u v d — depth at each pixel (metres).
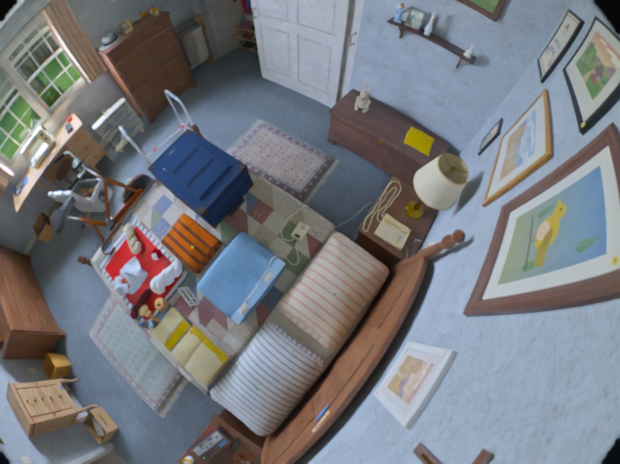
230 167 1.455
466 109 1.669
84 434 1.315
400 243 1.527
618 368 0.103
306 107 2.774
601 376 0.130
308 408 1.091
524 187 0.643
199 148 1.493
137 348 1.873
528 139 0.708
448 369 0.520
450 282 0.849
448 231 1.225
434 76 1.625
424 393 0.510
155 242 1.556
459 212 1.216
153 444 1.571
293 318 1.352
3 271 1.410
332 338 1.303
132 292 1.429
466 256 0.843
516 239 0.550
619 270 0.170
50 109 1.645
